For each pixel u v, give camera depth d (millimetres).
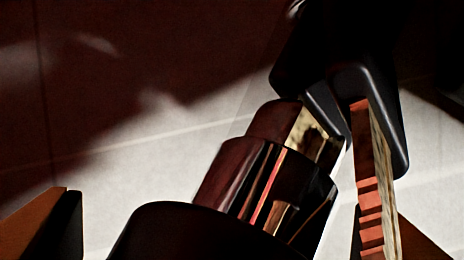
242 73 126
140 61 122
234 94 127
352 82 84
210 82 125
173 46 123
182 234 87
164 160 126
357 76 83
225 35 124
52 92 119
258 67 127
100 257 128
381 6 120
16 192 122
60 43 118
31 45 117
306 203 97
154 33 121
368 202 74
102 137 123
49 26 117
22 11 115
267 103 107
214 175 99
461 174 141
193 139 127
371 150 78
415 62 134
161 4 120
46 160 122
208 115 127
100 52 120
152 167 126
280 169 97
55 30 117
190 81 125
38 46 117
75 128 122
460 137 139
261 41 126
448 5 133
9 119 119
